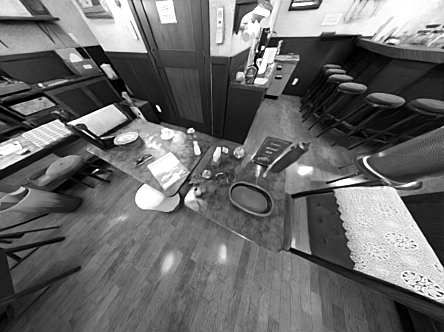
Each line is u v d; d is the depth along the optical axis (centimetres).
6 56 138.0
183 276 81.1
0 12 127.4
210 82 110.9
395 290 30.0
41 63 160.5
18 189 81.6
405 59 113.4
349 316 68.2
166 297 75.0
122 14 97.7
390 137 156.2
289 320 67.8
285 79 225.3
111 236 98.1
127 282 79.9
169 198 88.3
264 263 84.4
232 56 89.1
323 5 170.8
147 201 73.8
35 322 69.9
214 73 102.8
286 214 70.3
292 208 78.3
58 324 69.2
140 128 97.4
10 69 143.3
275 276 79.8
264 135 182.1
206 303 72.9
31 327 68.7
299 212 106.5
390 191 39.8
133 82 162.9
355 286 75.8
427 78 108.3
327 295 73.6
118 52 130.4
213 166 68.7
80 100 184.1
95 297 75.8
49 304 74.4
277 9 184.9
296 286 76.5
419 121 132.5
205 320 68.7
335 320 67.4
